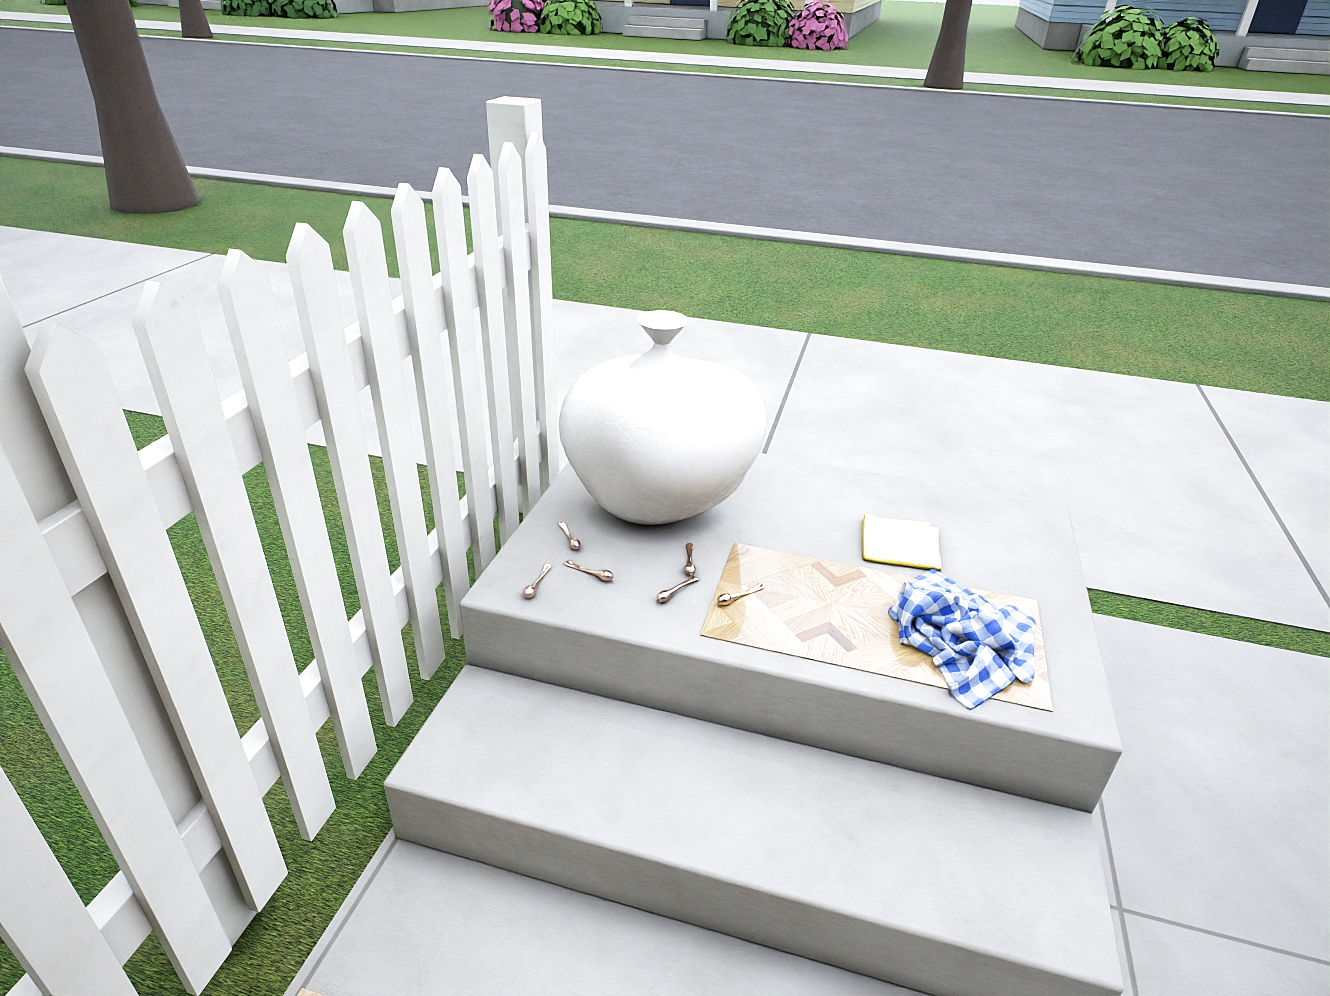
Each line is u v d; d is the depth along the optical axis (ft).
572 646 5.008
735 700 4.864
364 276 4.138
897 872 4.205
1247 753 5.562
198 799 3.833
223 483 3.461
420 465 8.332
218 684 3.645
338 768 5.226
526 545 5.603
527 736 4.861
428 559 5.305
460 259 5.024
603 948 4.330
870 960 4.162
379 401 4.485
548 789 4.557
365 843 4.794
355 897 4.520
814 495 6.247
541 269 6.209
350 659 4.632
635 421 5.113
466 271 5.121
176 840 3.565
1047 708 4.498
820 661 4.755
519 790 4.546
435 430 5.098
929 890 4.129
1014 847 4.347
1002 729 4.427
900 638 4.907
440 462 5.231
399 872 4.650
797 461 6.667
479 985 4.155
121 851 3.281
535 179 5.835
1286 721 5.814
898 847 4.325
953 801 4.576
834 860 4.251
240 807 3.939
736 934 4.368
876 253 15.022
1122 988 3.767
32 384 2.650
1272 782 5.367
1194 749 5.576
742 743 4.869
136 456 3.020
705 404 5.123
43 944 3.005
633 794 4.547
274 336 3.599
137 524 3.078
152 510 3.133
